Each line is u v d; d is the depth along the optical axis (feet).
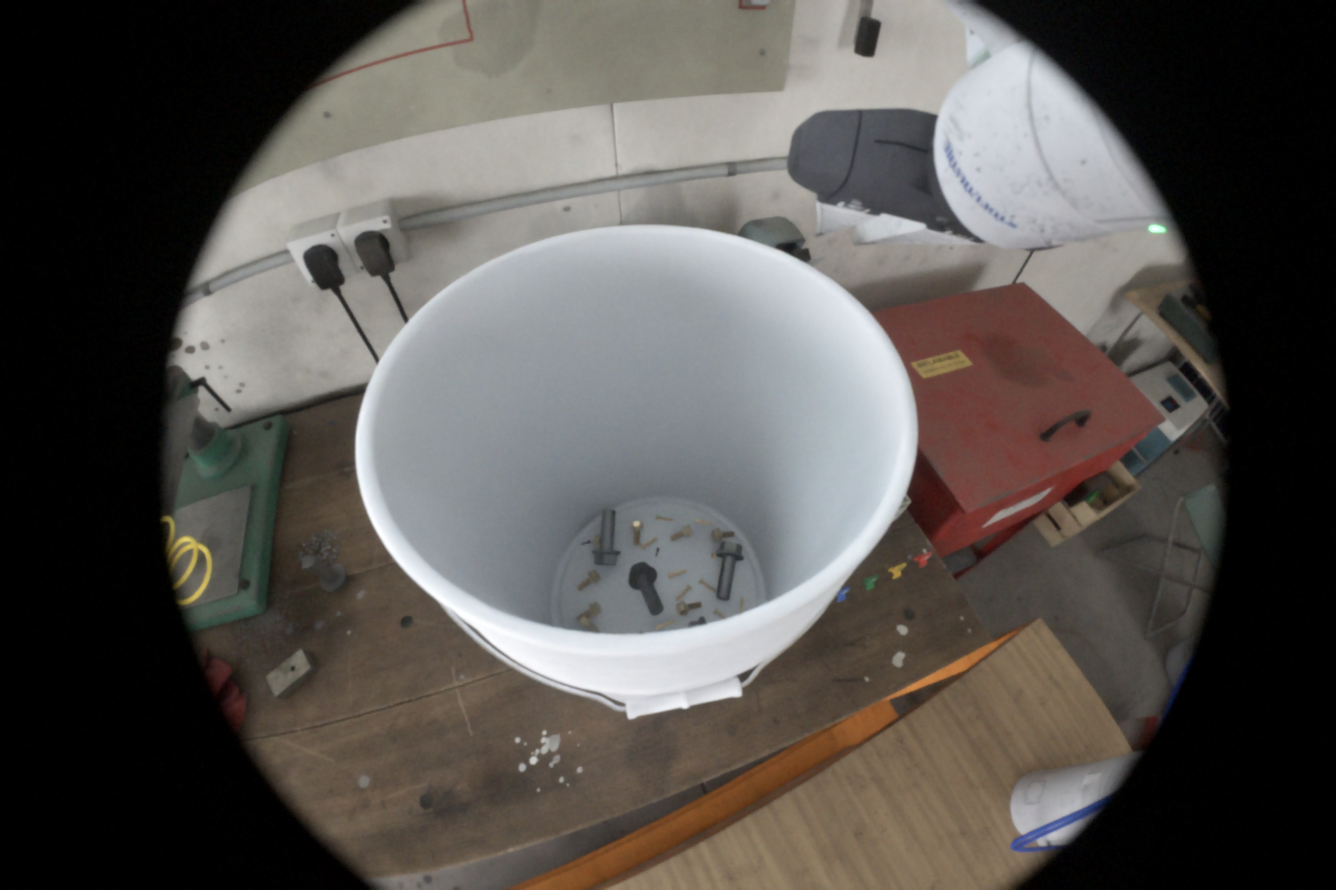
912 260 3.191
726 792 3.403
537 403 1.350
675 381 1.500
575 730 1.527
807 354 1.149
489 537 1.234
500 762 1.455
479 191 1.893
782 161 2.223
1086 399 2.571
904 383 0.831
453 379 1.033
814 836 1.625
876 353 0.914
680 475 1.916
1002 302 3.082
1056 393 2.585
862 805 1.687
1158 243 4.177
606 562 1.775
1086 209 0.390
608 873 3.051
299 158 1.422
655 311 1.292
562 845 3.504
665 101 1.871
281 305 1.896
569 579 1.814
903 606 1.814
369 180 1.679
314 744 1.422
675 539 1.910
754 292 1.161
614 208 2.184
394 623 1.699
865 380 0.965
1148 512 5.534
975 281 3.634
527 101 1.612
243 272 1.651
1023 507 2.672
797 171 0.694
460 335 1.015
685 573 1.845
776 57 1.776
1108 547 5.229
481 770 1.436
